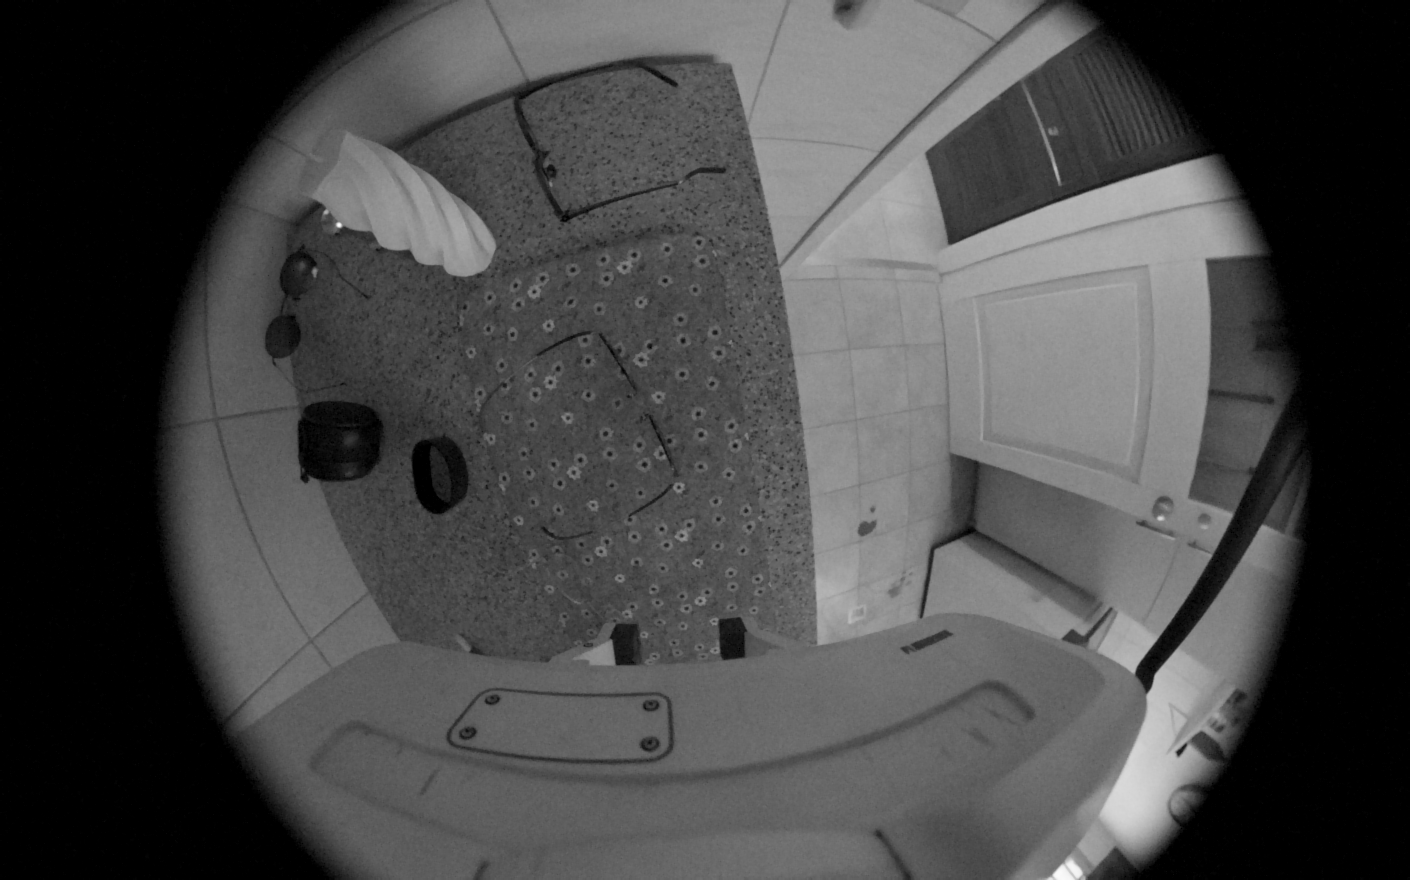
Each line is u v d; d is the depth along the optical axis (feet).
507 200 0.546
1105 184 1.126
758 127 0.905
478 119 0.430
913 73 0.523
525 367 0.673
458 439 0.689
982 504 4.522
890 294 3.673
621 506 0.808
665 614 0.920
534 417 0.709
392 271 0.513
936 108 0.653
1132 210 0.924
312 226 0.346
